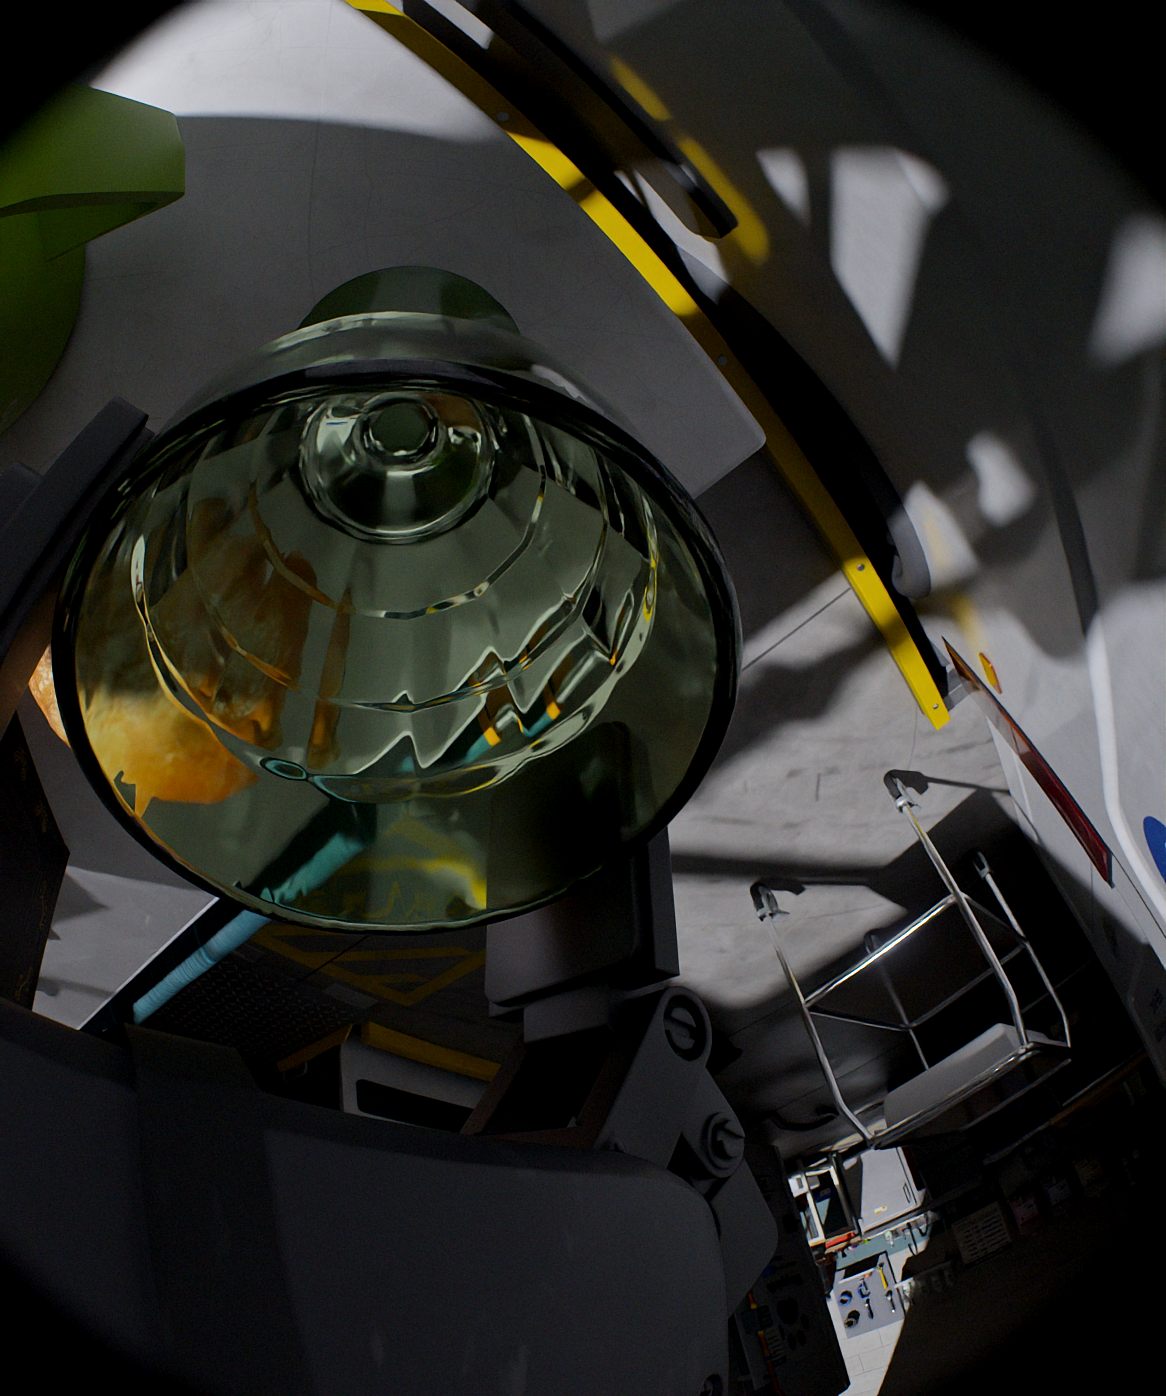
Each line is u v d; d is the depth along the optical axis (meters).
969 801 1.787
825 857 1.790
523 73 0.643
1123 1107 3.390
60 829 0.263
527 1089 0.093
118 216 0.107
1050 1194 3.421
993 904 2.270
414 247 0.161
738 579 1.212
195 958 0.407
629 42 0.384
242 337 0.167
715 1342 0.053
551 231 0.164
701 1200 0.066
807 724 1.463
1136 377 0.249
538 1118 0.092
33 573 0.052
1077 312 0.261
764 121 0.364
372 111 0.133
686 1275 0.057
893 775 1.633
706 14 0.273
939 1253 3.926
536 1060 0.096
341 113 0.131
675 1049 0.088
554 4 0.390
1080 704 0.661
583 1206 0.055
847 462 1.037
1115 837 0.773
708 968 2.045
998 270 0.303
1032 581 0.598
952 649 1.226
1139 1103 3.329
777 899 1.871
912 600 1.320
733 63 0.314
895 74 0.218
